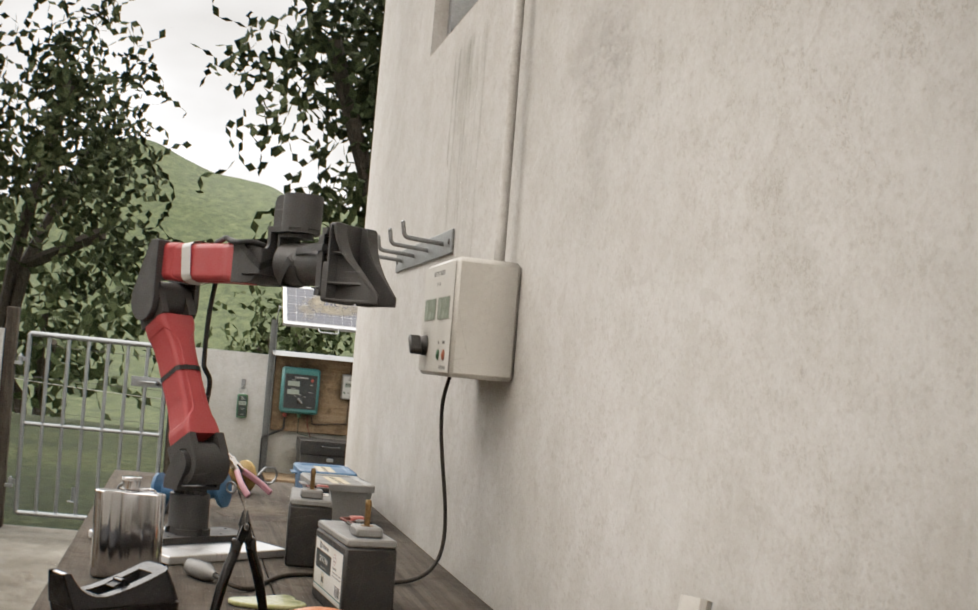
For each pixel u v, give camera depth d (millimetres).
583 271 1252
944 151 645
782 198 832
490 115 1731
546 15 1484
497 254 1521
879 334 695
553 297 1347
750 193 883
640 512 1035
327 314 6850
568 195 1327
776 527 795
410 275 2246
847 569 702
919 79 674
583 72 1314
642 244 1092
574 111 1334
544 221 1410
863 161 729
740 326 880
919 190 666
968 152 623
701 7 1003
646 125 1109
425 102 2266
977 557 582
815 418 759
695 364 953
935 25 661
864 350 710
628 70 1171
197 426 1666
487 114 1750
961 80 633
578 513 1194
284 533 1924
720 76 954
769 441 818
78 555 1520
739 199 901
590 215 1246
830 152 771
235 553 1240
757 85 886
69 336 6674
